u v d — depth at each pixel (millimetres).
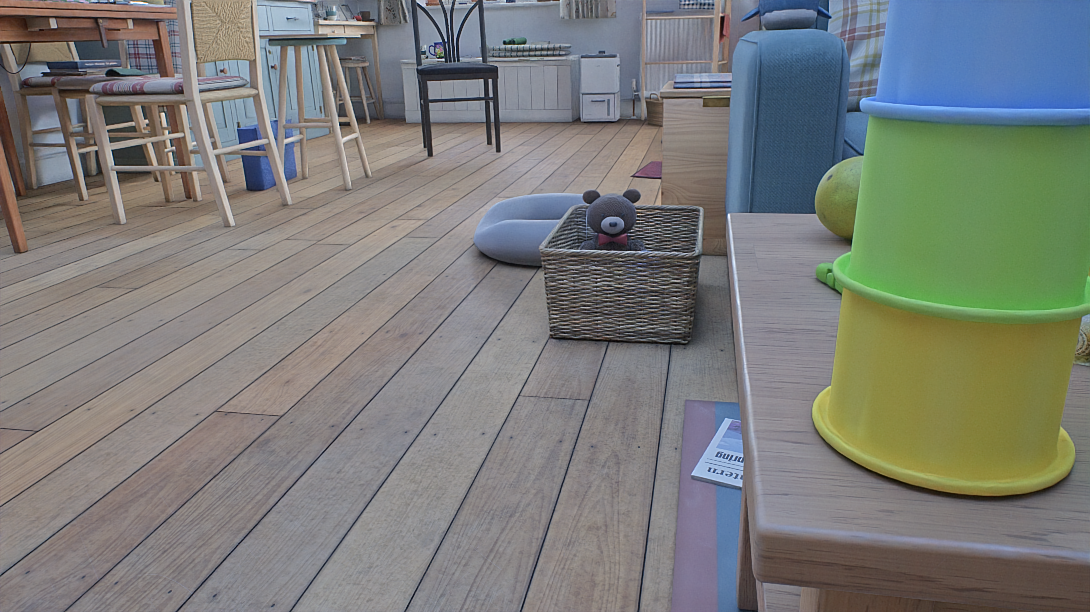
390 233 2493
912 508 281
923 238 274
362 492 1065
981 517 275
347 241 2407
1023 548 259
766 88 1125
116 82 2580
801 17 1283
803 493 292
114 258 2285
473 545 947
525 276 2007
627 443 1174
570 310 1551
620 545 940
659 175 3323
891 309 288
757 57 1129
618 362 1465
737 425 1196
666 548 932
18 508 1049
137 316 1786
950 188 264
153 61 3323
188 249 2364
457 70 3988
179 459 1163
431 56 5971
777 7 1294
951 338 275
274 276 2066
